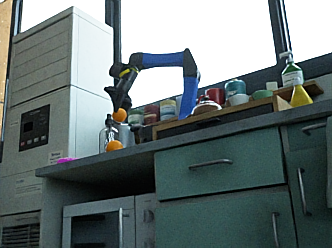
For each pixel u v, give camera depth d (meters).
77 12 2.063
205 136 1.120
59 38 2.054
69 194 1.599
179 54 1.670
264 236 0.971
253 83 1.727
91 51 2.085
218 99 1.715
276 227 0.959
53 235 1.494
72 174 1.501
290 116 0.992
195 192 1.111
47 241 1.467
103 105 2.069
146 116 1.894
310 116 0.972
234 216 1.027
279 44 1.709
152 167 1.445
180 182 1.147
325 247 0.888
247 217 1.007
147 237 1.279
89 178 1.589
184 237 1.096
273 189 1.006
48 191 1.519
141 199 1.328
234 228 1.019
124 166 1.409
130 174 1.549
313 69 1.587
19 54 2.236
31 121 2.015
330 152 0.897
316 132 0.978
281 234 0.949
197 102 1.870
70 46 1.979
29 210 1.866
